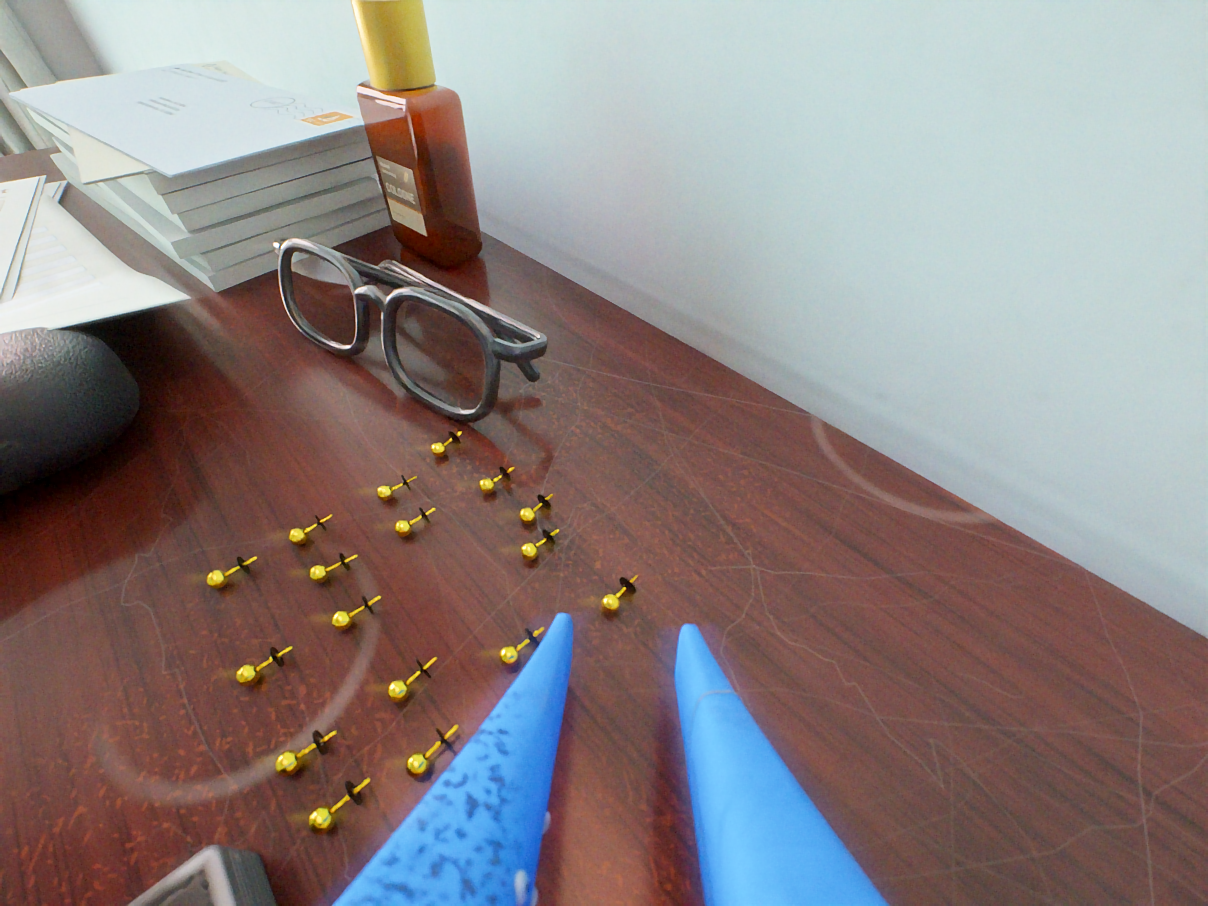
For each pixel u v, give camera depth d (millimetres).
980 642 126
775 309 199
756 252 193
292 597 134
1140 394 130
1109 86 108
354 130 257
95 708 114
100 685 118
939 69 128
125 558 141
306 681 119
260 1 408
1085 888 93
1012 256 136
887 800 103
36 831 99
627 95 200
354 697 117
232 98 283
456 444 172
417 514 152
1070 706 115
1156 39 101
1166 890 93
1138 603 133
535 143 253
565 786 105
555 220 271
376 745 110
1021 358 146
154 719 113
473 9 238
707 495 158
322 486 160
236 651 124
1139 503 142
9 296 233
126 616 130
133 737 110
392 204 252
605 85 205
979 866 96
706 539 147
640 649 125
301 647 125
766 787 62
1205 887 93
